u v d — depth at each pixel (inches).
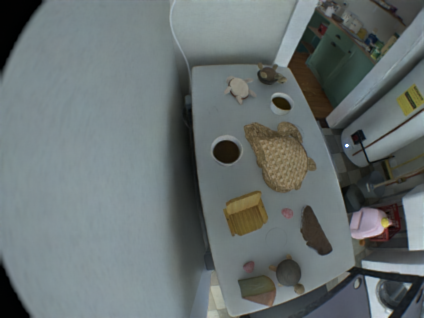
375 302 36.64
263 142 18.52
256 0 16.18
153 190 10.83
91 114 3.98
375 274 19.04
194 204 34.60
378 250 46.52
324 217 18.66
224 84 22.59
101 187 4.55
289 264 14.31
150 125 11.60
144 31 7.97
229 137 17.62
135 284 4.83
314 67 75.78
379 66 35.06
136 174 8.22
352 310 20.04
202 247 31.86
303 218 17.59
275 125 21.67
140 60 8.47
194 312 11.13
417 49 19.83
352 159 61.47
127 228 5.95
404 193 50.20
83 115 3.48
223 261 15.02
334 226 18.51
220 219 16.45
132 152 7.95
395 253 39.33
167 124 18.02
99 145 4.64
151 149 11.53
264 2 16.65
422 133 31.27
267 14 19.03
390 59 29.82
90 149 4.02
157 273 7.56
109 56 4.47
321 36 65.63
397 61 27.72
